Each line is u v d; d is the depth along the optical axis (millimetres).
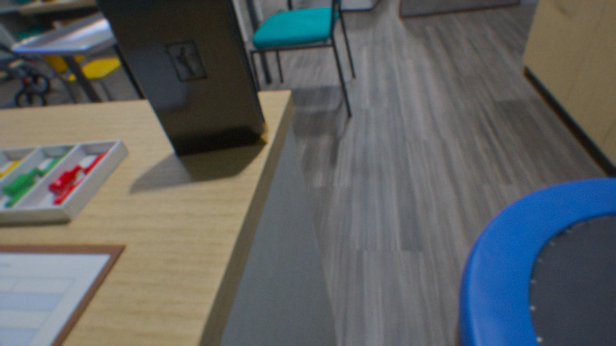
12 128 449
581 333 641
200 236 252
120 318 208
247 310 263
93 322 208
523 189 1214
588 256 759
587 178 1212
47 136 416
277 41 1555
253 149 332
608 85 1152
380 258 1073
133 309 211
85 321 210
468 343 653
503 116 1578
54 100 2527
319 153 1552
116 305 215
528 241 789
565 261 758
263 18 3512
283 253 371
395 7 3167
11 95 2745
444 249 1066
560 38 1437
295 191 434
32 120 461
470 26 2525
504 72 1904
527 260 752
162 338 194
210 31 261
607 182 892
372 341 882
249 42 2958
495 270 743
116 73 2808
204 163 325
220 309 218
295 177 436
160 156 345
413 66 2127
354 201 1284
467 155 1399
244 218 262
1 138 430
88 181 302
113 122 421
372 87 1984
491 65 1992
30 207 279
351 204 1274
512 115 1574
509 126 1512
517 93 1715
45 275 239
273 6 3855
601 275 722
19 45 955
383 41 2533
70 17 1568
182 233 257
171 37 261
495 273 738
